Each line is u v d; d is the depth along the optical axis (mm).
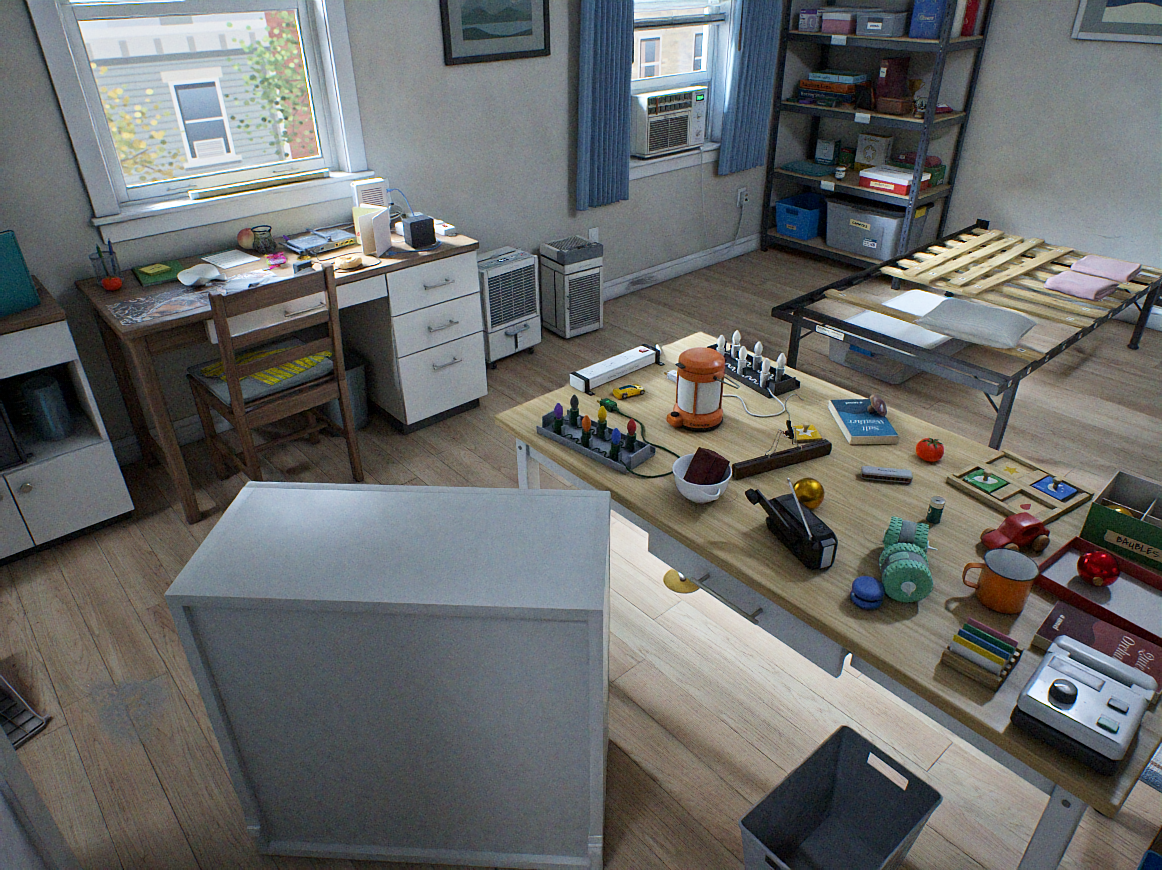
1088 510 1602
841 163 5041
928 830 1807
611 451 1756
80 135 2637
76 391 2760
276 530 1538
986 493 1639
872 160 4849
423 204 3584
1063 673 1152
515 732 1541
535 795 1636
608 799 1882
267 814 1727
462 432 3335
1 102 2485
